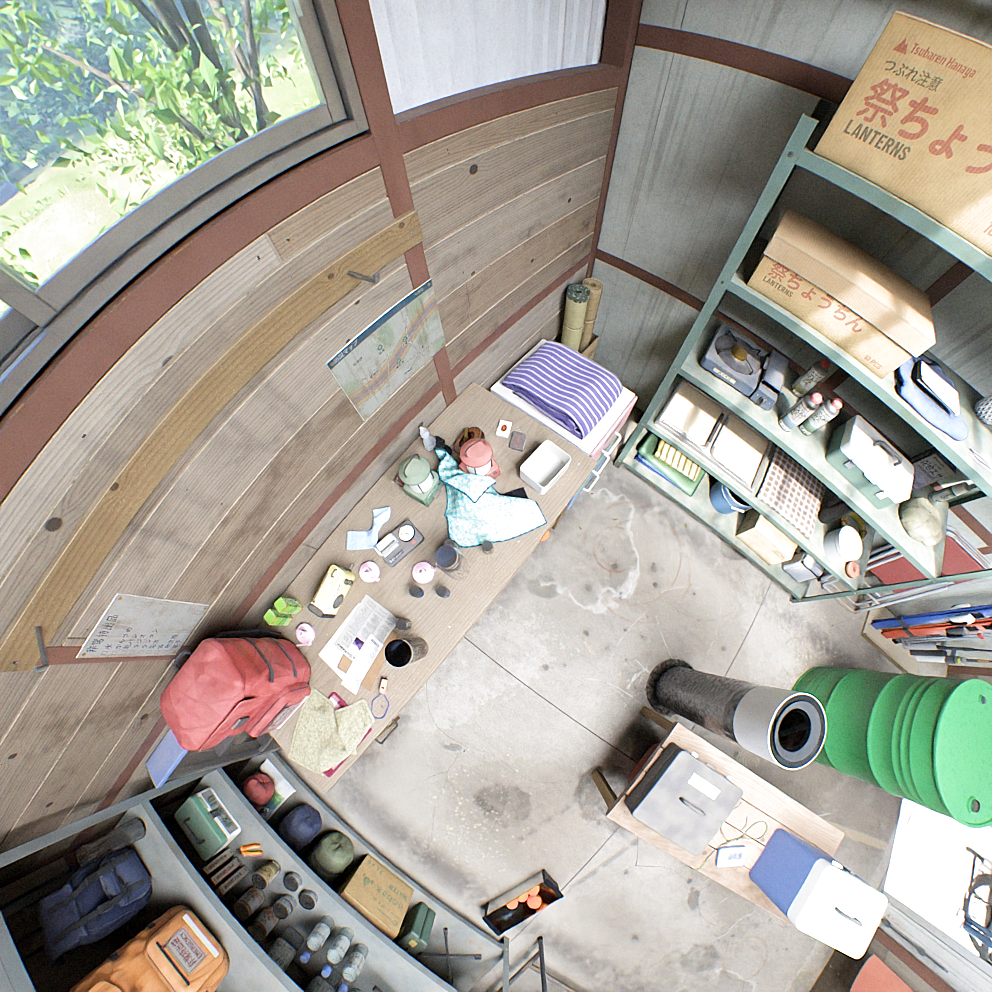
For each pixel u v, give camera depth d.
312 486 0.954
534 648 1.758
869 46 0.356
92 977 0.336
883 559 1.349
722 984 0.981
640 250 1.292
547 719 1.629
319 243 0.519
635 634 1.754
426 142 0.513
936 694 0.801
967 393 0.658
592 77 0.641
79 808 0.606
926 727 0.759
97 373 0.334
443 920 1.165
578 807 1.451
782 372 1.070
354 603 1.087
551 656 1.740
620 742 1.562
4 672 0.348
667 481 1.928
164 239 0.315
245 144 0.320
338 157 0.423
